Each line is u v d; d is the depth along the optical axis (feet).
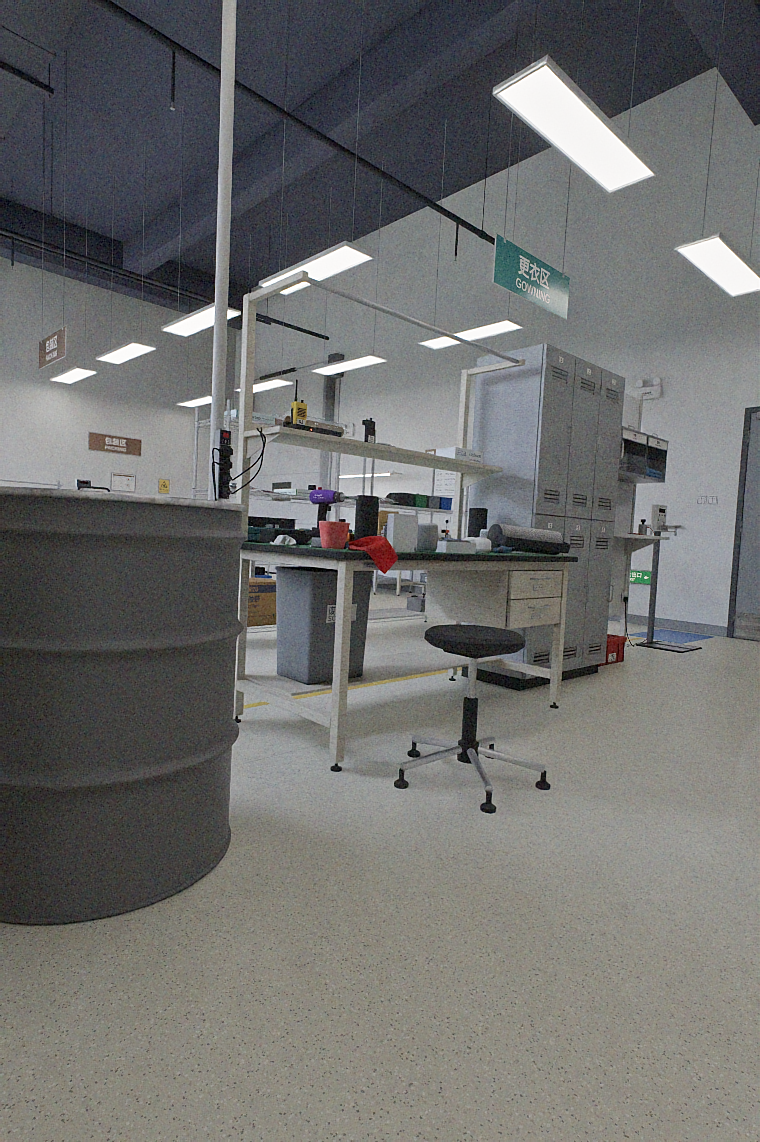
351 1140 2.816
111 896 4.276
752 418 19.185
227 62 7.878
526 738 8.496
